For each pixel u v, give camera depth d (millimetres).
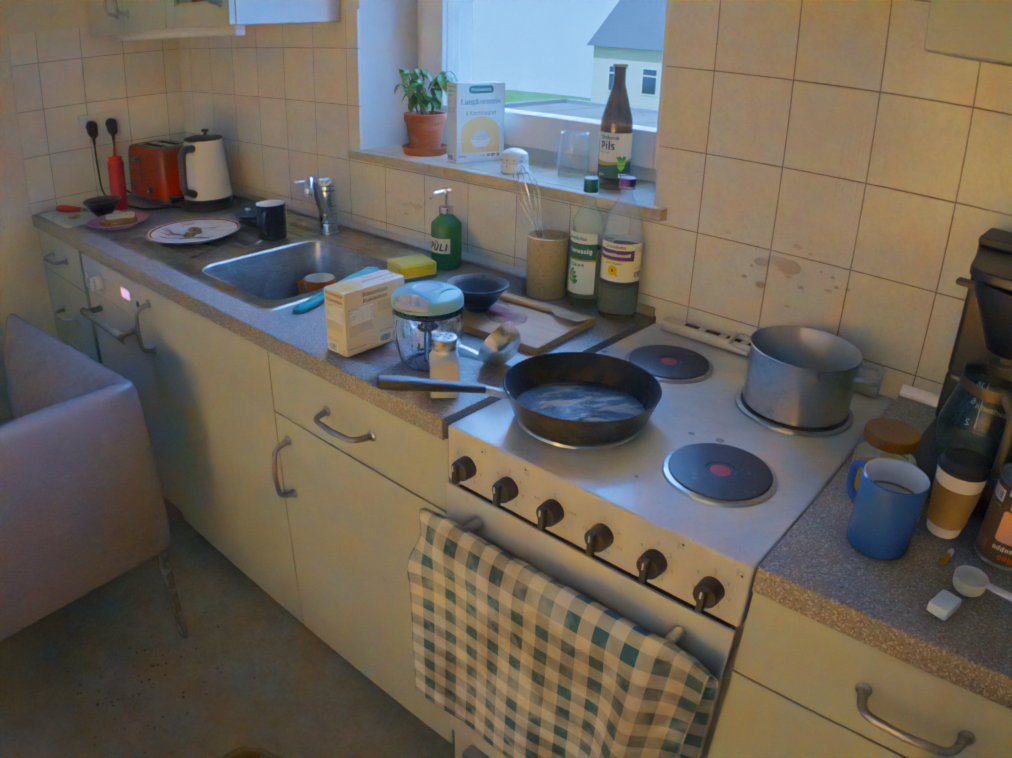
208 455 1834
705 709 943
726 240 1390
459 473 1121
